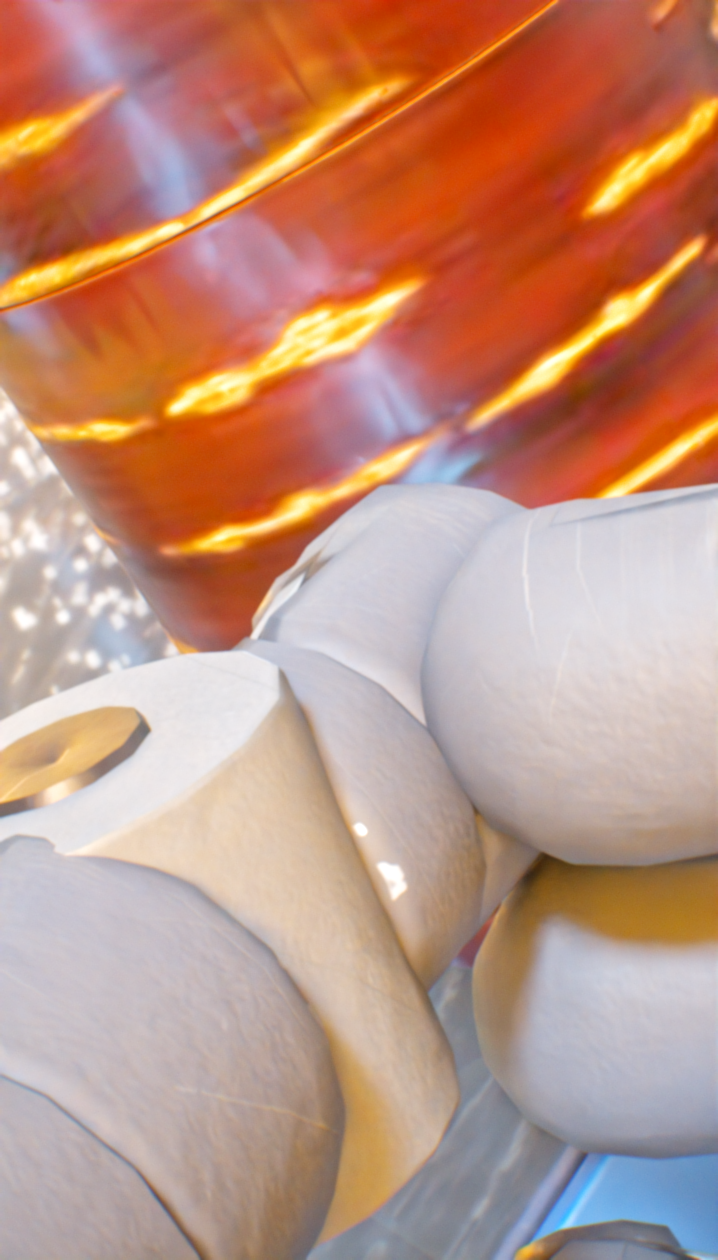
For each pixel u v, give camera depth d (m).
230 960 0.081
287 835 0.087
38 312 0.208
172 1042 0.076
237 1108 0.077
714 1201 0.310
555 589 0.091
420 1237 0.302
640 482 0.206
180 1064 0.076
